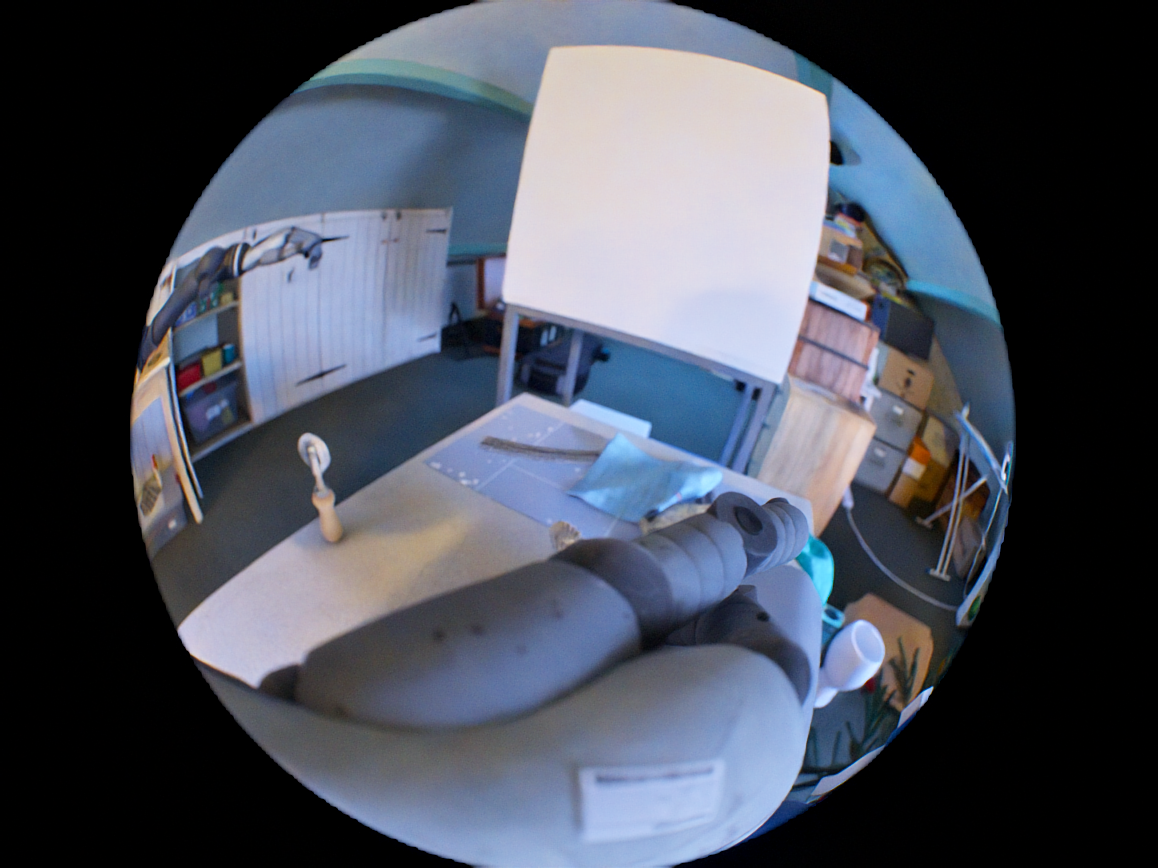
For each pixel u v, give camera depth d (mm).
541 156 951
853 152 1619
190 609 655
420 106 1105
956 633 918
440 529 456
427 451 589
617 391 2887
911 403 1880
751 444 1064
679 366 3709
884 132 826
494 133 1633
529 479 573
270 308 1548
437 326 2923
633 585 51
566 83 807
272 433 1703
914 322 1810
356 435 1858
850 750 293
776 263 833
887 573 1488
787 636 51
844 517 1909
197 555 887
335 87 625
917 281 2362
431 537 441
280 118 555
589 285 1067
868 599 1320
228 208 869
